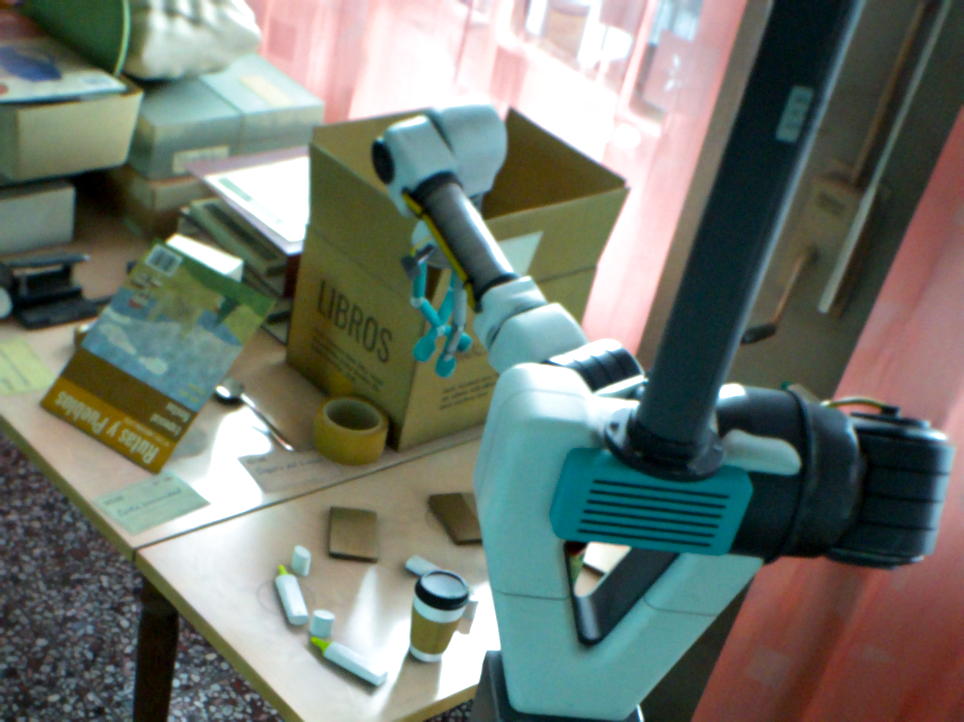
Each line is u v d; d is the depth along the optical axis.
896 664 2.148
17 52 2.265
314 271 2.185
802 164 0.967
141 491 2.012
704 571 1.203
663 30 2.112
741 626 2.396
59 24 2.384
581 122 2.361
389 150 1.618
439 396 2.179
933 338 2.040
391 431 2.185
